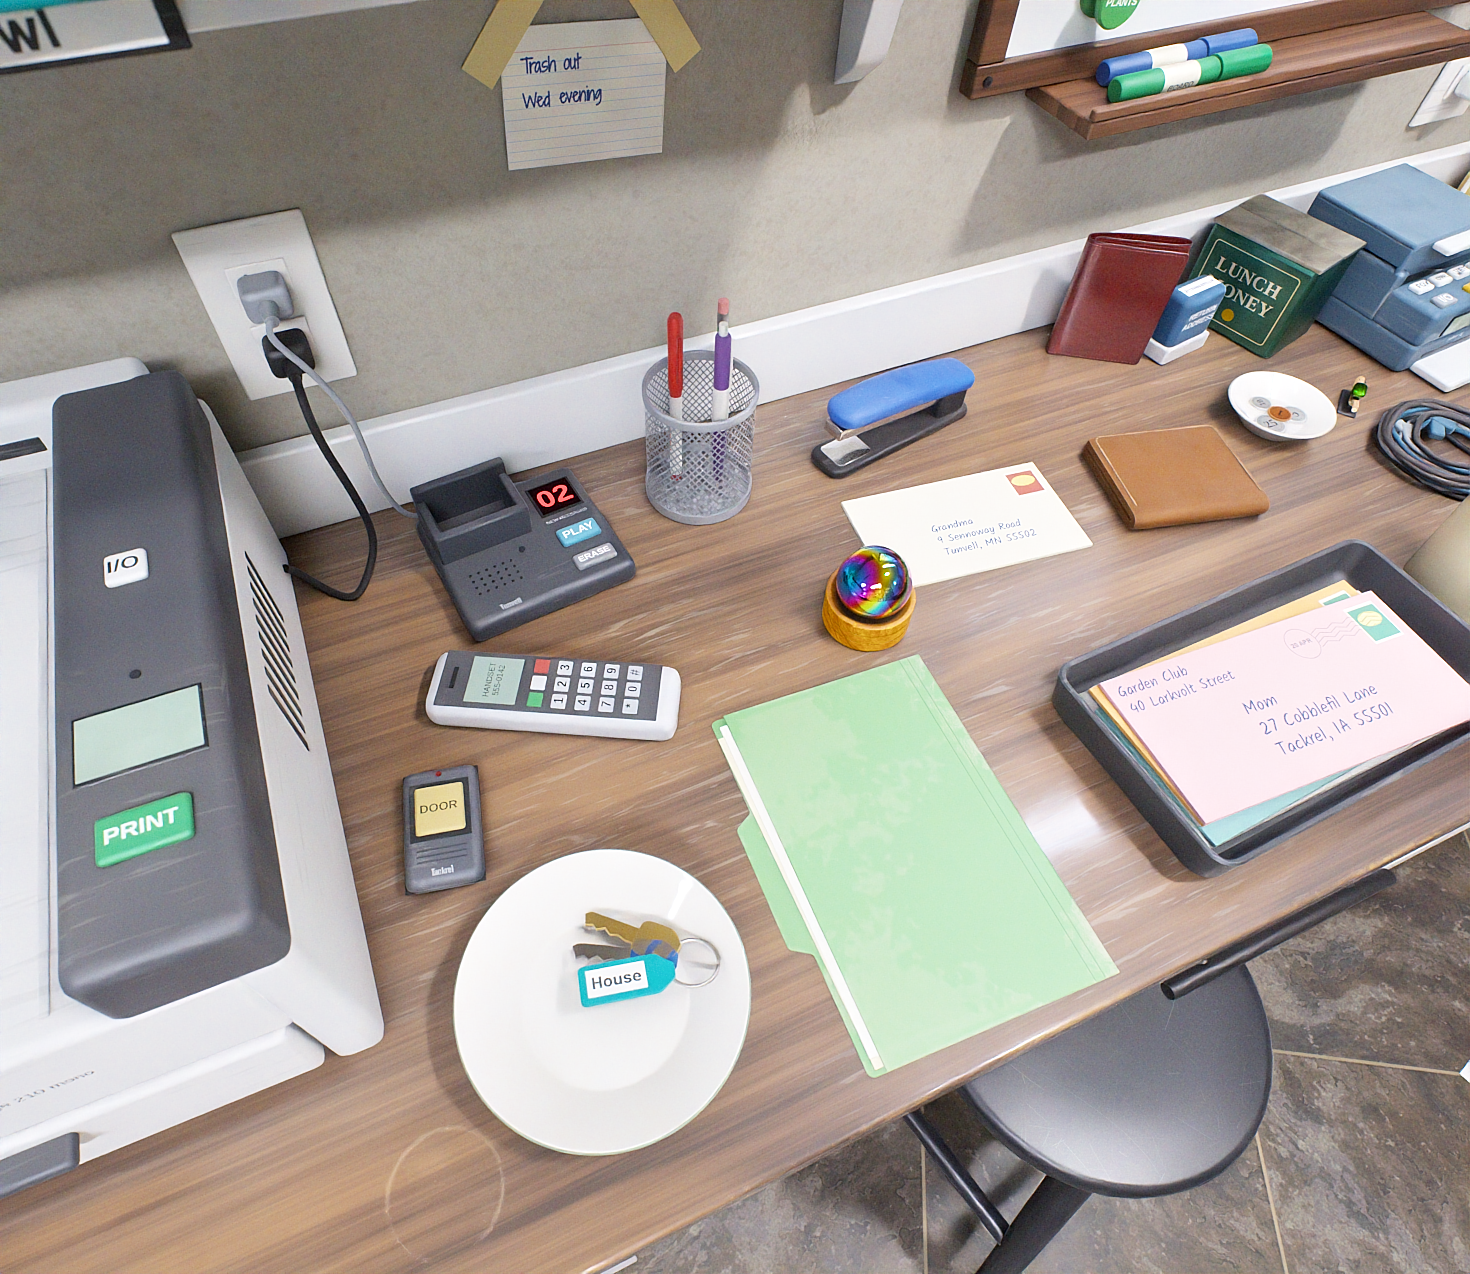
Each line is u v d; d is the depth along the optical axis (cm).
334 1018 41.5
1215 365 82.1
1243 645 60.9
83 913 32.4
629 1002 48.0
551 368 67.8
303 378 59.8
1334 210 80.8
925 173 68.4
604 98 54.6
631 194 60.1
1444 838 123.1
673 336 60.6
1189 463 71.8
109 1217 42.5
